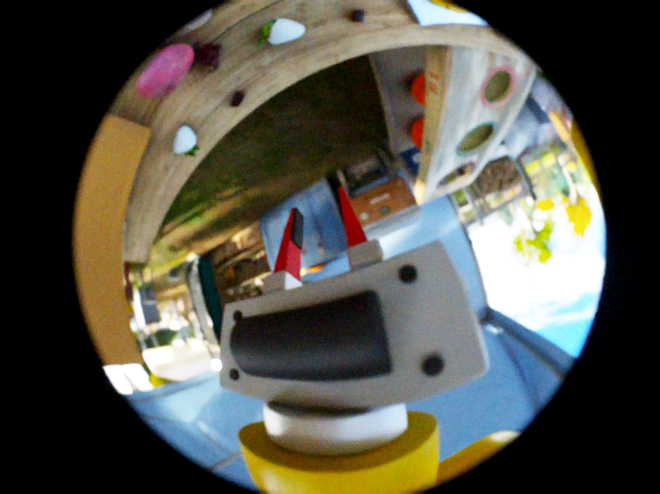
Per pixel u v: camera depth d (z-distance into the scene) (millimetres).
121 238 72
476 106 315
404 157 1627
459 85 240
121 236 72
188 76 79
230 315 74
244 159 1118
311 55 138
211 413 1260
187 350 4082
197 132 178
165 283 2700
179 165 211
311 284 67
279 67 143
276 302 68
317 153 1394
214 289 2331
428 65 233
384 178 2037
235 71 118
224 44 65
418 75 567
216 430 878
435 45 145
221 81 122
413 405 1038
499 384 647
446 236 1754
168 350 3274
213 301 2213
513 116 326
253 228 2180
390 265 58
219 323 2123
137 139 82
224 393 1860
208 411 1294
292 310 54
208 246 2197
